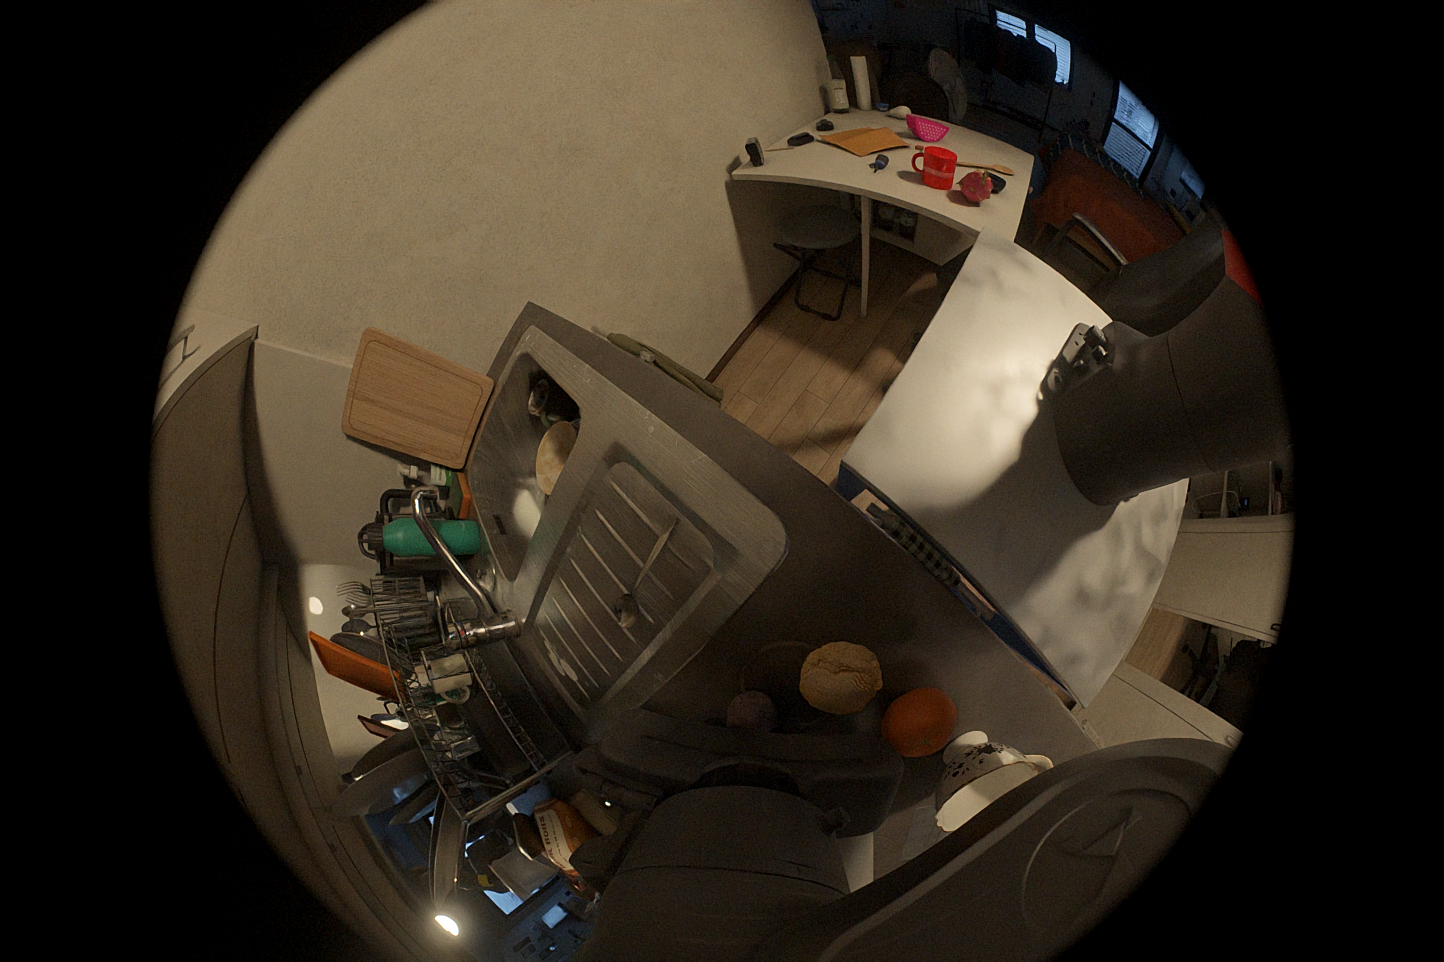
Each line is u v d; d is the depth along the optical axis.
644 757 0.111
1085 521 0.123
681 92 0.220
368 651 0.186
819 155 0.390
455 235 0.235
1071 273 0.466
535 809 0.207
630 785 0.094
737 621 0.233
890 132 0.268
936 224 0.605
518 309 0.470
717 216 0.638
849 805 0.080
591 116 0.197
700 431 0.260
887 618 0.187
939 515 0.195
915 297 0.927
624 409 0.296
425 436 0.392
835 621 0.203
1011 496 0.166
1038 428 0.154
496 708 0.266
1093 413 0.093
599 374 0.321
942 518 0.194
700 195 0.541
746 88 0.251
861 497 1.007
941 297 0.858
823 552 0.212
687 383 0.573
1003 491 0.170
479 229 0.265
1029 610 0.146
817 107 0.361
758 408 1.187
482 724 0.246
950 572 0.234
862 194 0.368
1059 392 0.134
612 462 0.303
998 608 0.170
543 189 0.291
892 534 0.270
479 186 0.193
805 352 1.124
